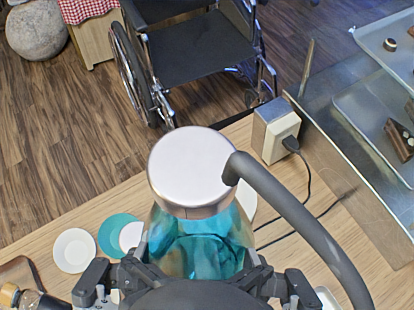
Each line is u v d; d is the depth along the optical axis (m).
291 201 0.097
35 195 1.778
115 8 1.900
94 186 1.798
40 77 2.242
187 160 0.194
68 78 2.215
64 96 2.133
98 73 2.220
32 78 2.243
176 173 0.190
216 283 0.149
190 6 1.702
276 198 0.097
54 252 0.686
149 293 0.148
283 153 0.780
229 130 0.852
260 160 0.807
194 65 1.539
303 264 0.680
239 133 0.847
